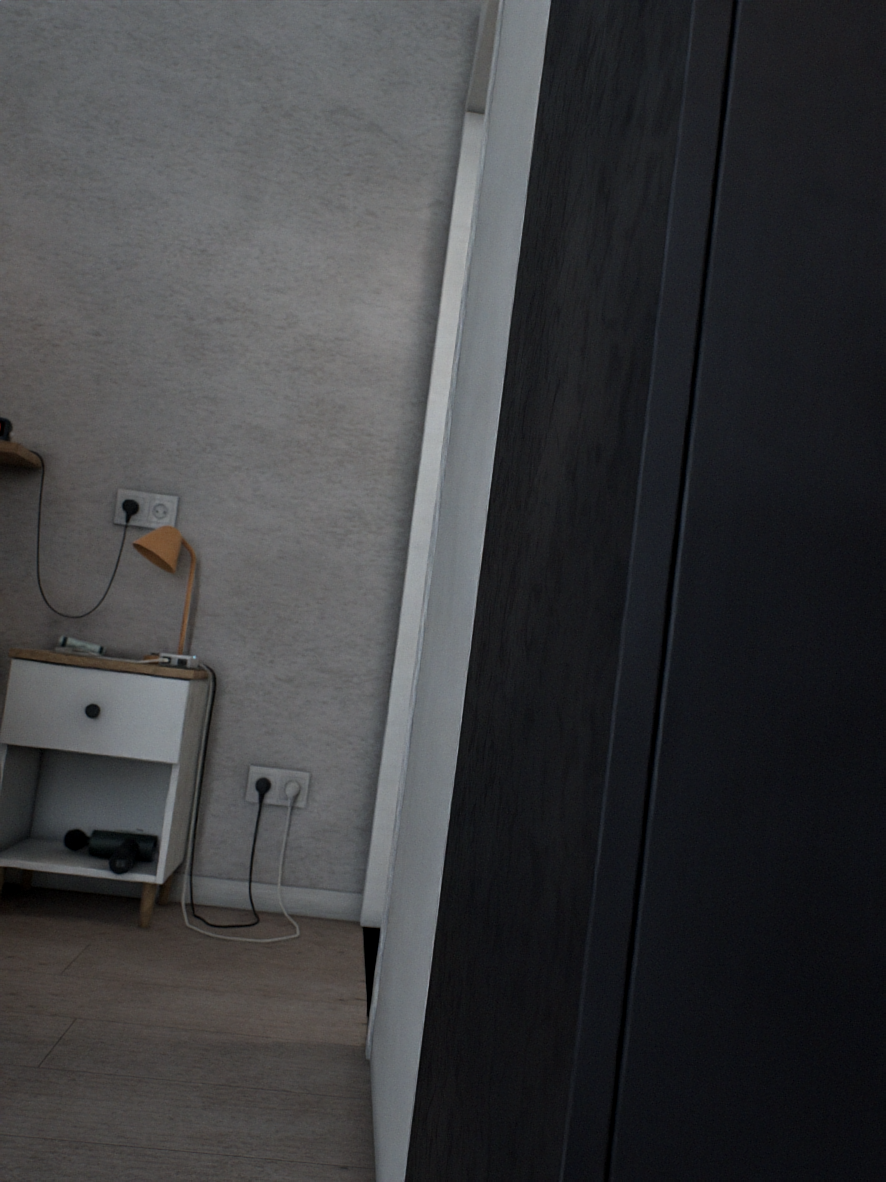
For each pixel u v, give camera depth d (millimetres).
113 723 2357
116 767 2650
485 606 987
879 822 475
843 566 482
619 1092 458
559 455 693
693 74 492
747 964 466
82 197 2758
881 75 500
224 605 2718
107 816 2640
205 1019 1830
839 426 486
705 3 495
